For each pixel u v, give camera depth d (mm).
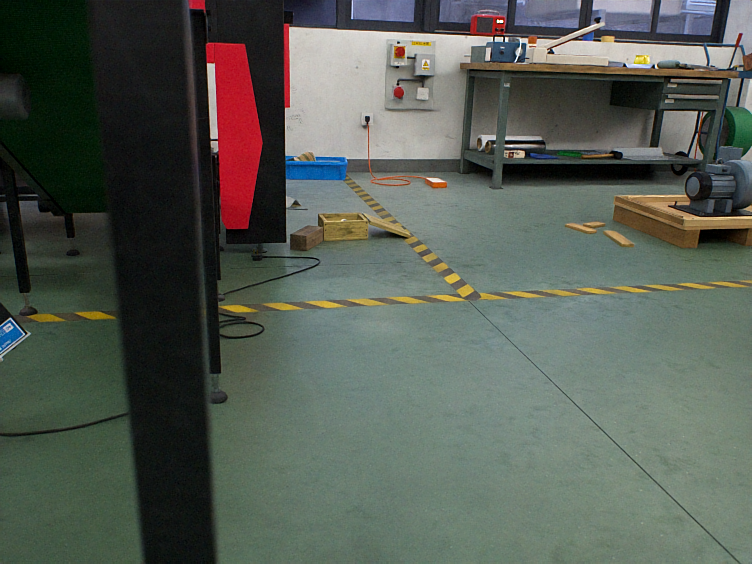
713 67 4687
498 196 4222
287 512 1190
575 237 3242
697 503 1254
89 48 1298
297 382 1674
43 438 1392
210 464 355
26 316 2031
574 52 5070
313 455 1365
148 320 320
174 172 301
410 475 1310
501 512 1209
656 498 1265
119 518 1159
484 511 1211
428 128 4996
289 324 2043
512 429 1490
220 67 2478
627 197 3622
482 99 5021
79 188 2114
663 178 5194
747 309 2316
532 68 4241
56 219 3243
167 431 341
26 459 1318
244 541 1114
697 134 5538
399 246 2971
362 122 4833
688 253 3021
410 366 1786
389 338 1964
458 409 1569
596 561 1096
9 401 1535
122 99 286
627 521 1197
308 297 2284
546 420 1534
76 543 1096
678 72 4483
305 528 1150
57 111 1560
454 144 5083
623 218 3556
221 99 2514
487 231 3301
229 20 2457
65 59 1332
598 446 1434
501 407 1586
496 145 4408
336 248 2903
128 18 277
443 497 1246
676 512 1226
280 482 1274
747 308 2326
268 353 1835
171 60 286
